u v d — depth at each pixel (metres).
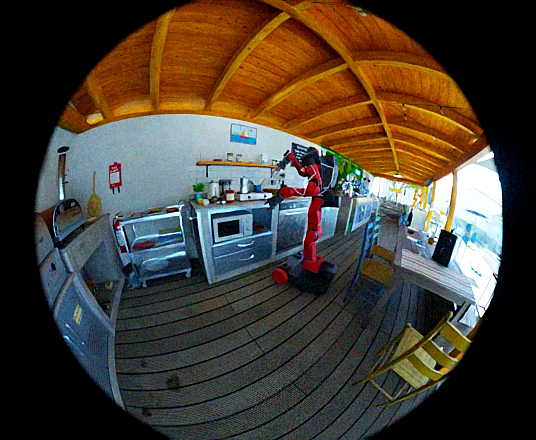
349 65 0.582
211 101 1.289
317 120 2.186
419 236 1.119
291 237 2.094
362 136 2.466
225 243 1.449
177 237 1.459
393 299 1.111
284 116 2.119
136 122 0.871
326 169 1.114
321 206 1.282
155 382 0.292
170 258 1.592
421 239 1.025
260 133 1.968
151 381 0.280
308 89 1.286
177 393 0.295
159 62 0.383
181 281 1.420
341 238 2.923
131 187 1.124
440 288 0.341
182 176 1.516
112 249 0.984
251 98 1.528
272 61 0.802
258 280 1.617
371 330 0.830
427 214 2.777
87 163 0.556
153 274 1.226
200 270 1.682
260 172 2.192
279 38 0.464
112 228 1.042
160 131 1.132
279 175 2.441
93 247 0.588
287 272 1.510
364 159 4.370
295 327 1.006
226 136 1.682
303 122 2.078
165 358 0.529
